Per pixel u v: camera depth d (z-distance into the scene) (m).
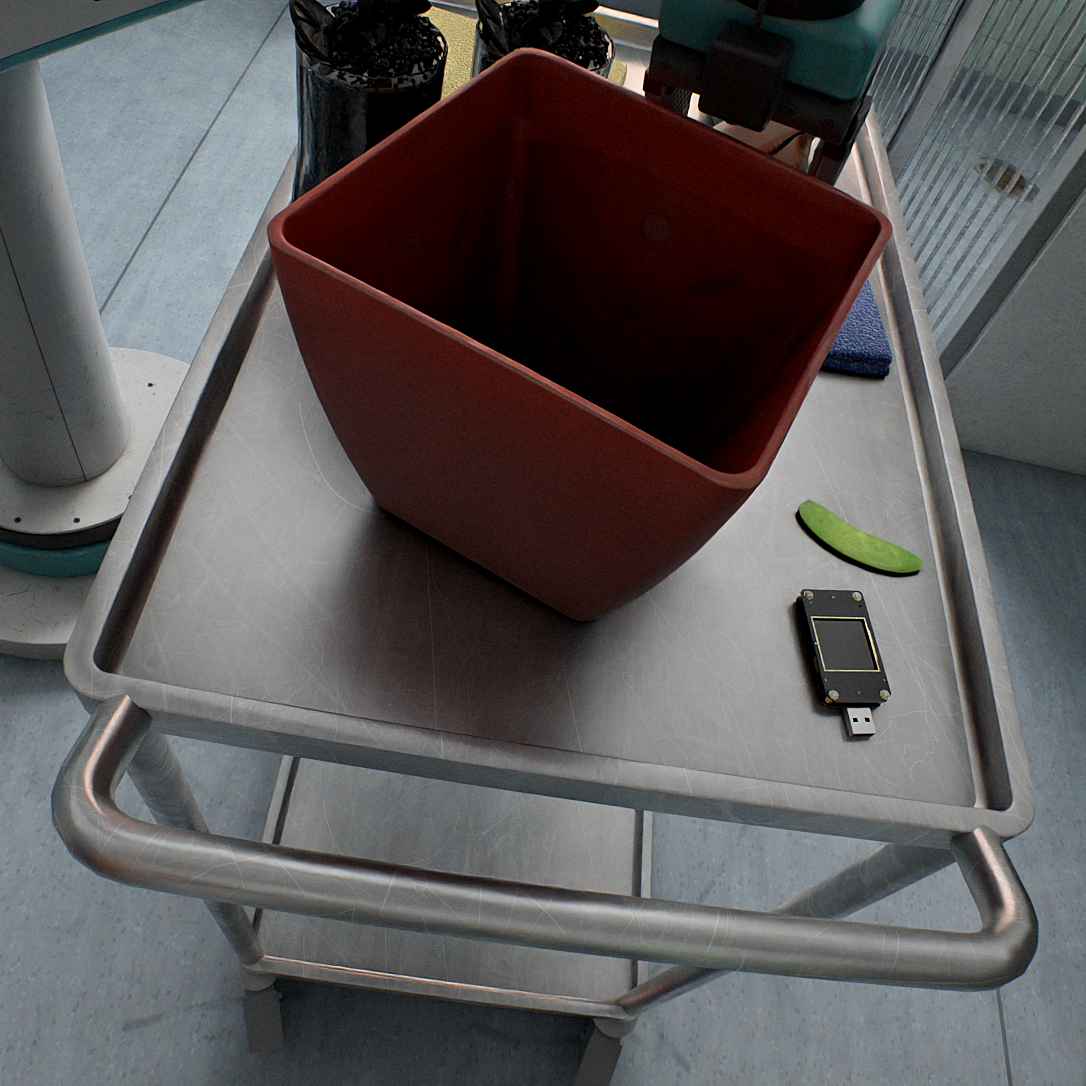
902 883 0.475
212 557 0.419
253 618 0.406
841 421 0.557
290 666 0.397
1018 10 1.544
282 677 0.393
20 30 0.684
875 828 0.396
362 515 0.449
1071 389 1.626
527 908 0.312
